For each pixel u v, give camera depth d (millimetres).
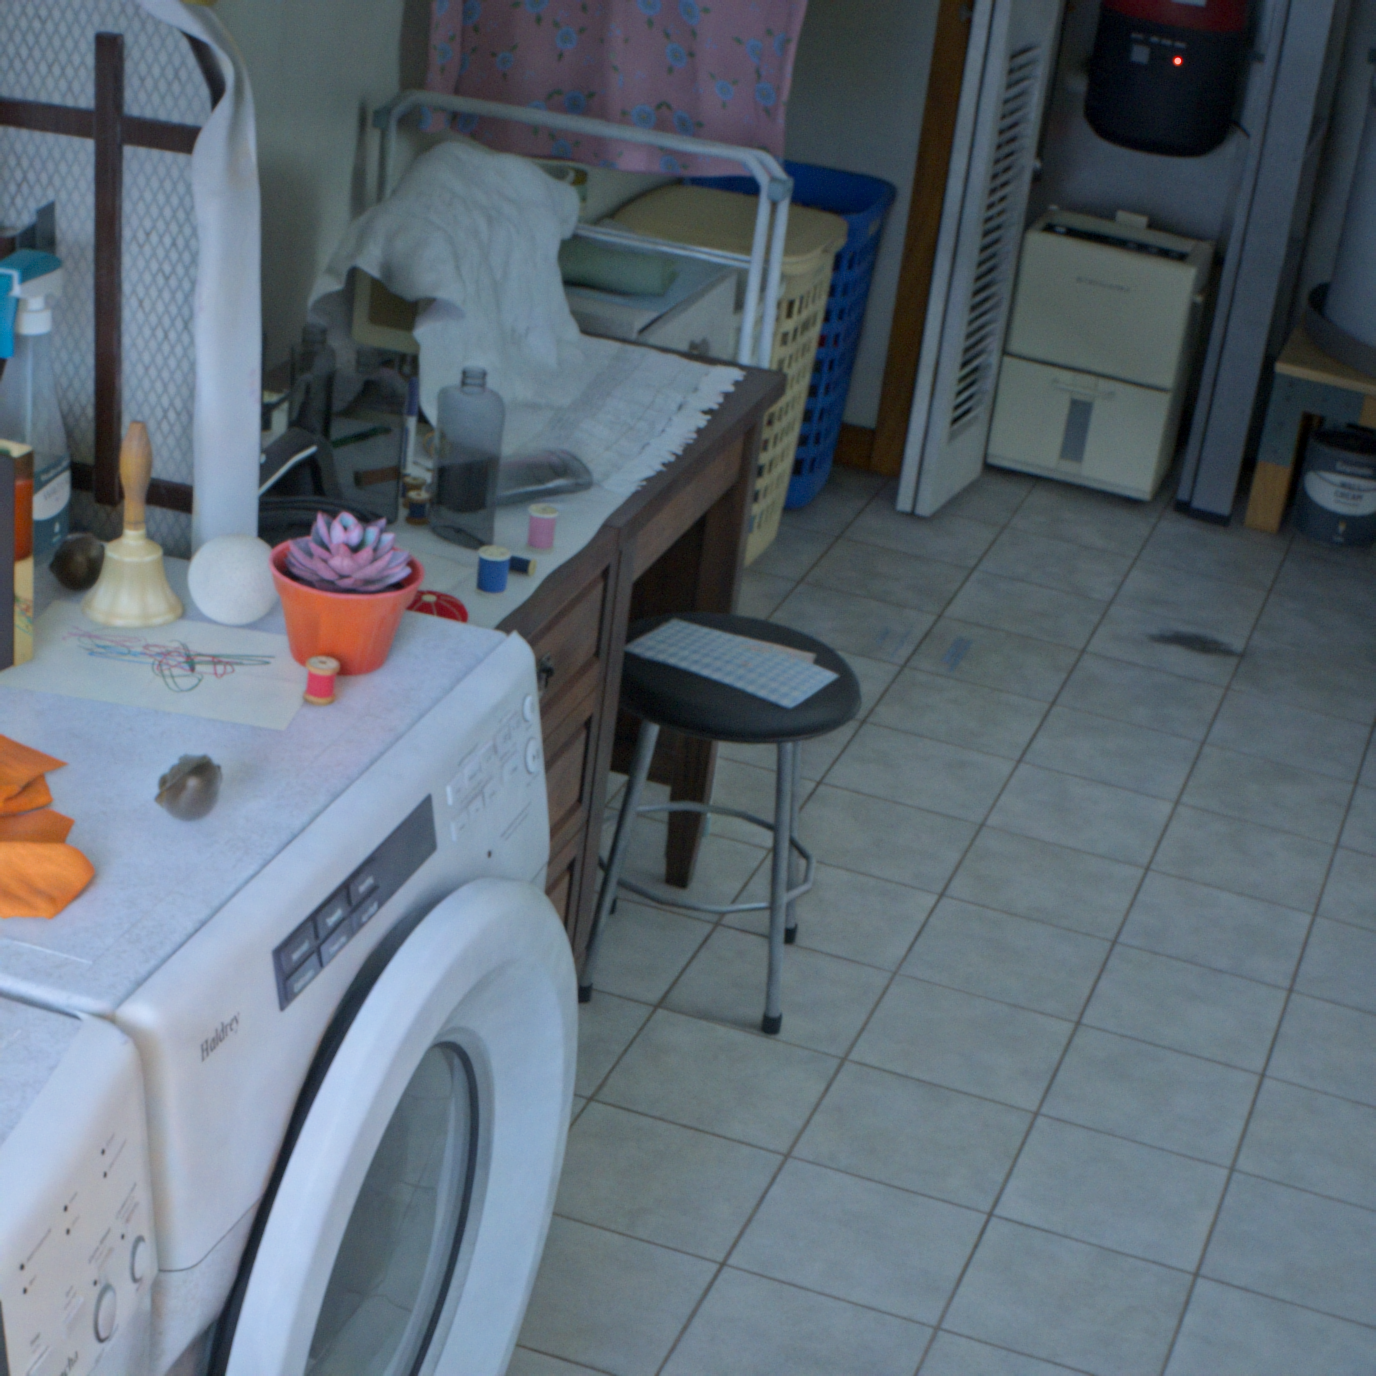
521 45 3735
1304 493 5362
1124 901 4094
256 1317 1974
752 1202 3405
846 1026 3748
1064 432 5393
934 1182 3468
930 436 5154
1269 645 4928
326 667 2169
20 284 2214
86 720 2140
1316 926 4084
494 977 2211
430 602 2809
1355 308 5229
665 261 3973
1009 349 5341
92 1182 1716
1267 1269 3370
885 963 3890
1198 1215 3452
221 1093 1906
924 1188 3455
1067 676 4736
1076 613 4962
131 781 2064
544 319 3436
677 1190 3414
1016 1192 3463
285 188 3567
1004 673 4718
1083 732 4555
